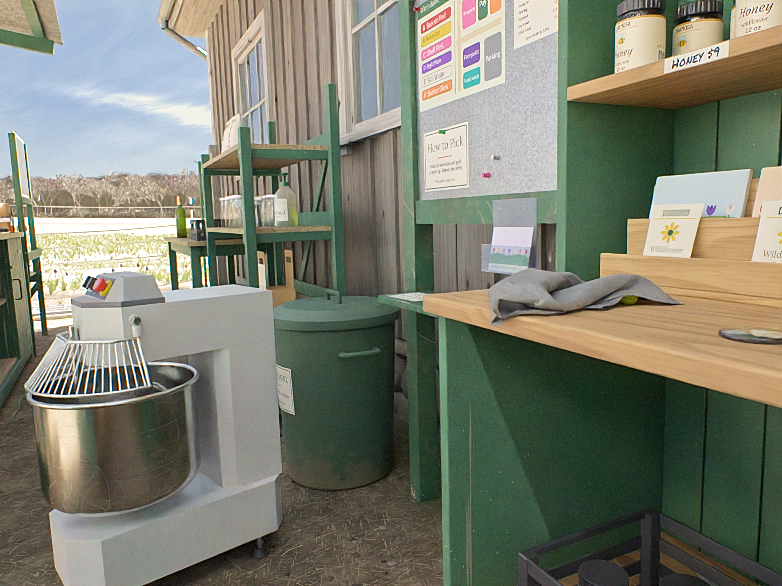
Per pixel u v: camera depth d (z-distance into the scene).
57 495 1.349
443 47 1.615
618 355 0.529
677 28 0.858
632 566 0.916
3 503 2.011
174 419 1.422
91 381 1.622
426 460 1.924
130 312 1.384
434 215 1.711
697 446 1.014
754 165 0.886
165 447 1.402
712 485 0.995
